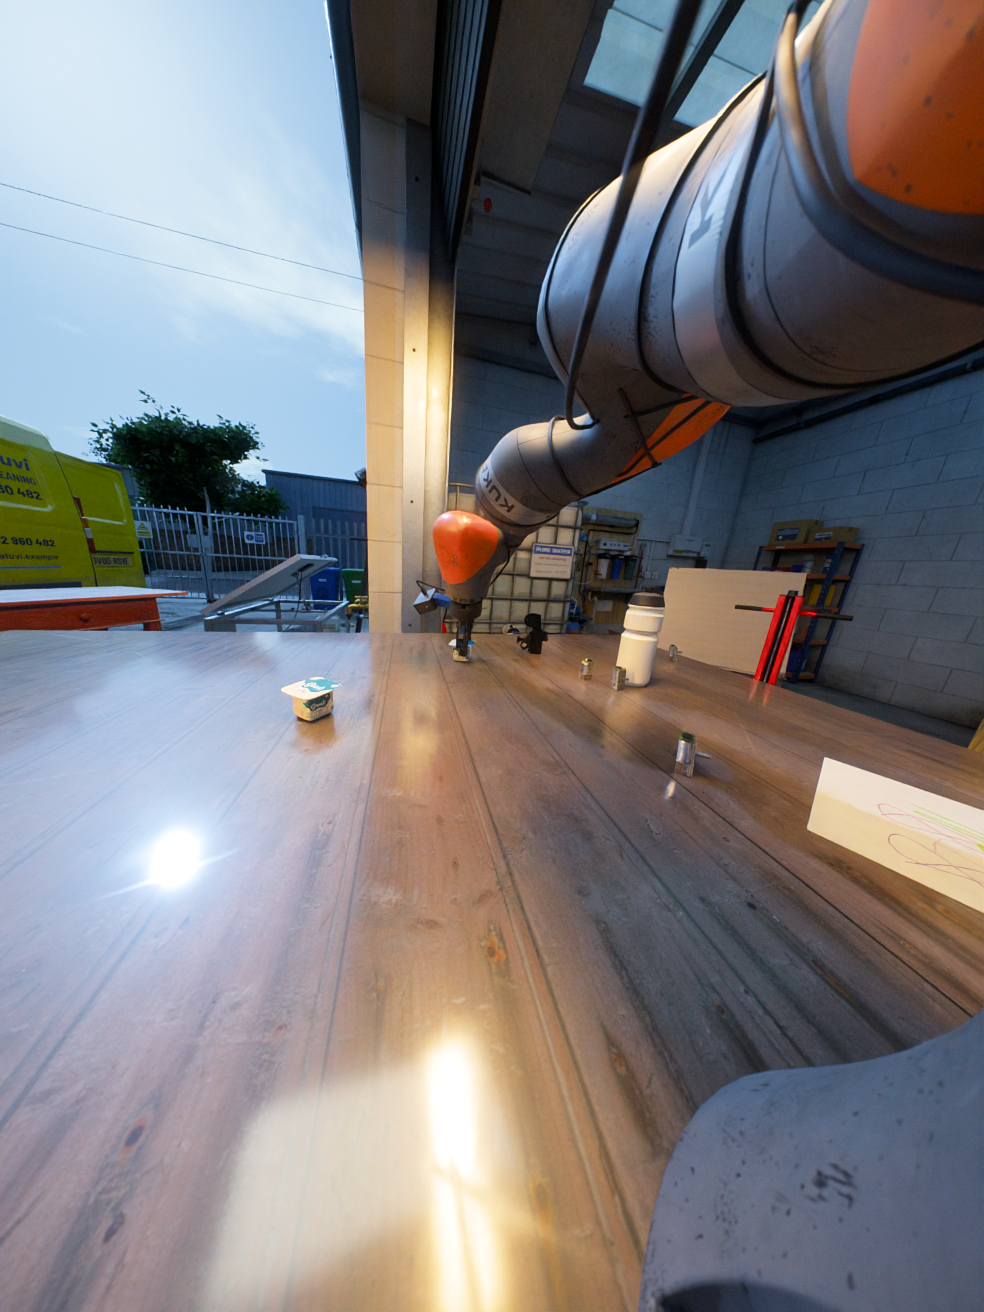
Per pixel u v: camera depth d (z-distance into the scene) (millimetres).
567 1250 109
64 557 2408
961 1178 61
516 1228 112
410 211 979
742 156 115
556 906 222
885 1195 70
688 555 3766
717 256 129
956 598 2341
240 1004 164
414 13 751
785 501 3391
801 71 93
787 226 95
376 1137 128
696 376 175
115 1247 105
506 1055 152
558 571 2137
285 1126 129
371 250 982
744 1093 129
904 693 2578
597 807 319
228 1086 138
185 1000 164
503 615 2144
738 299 126
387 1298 100
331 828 275
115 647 735
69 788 301
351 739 414
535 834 281
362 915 208
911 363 113
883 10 60
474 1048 153
